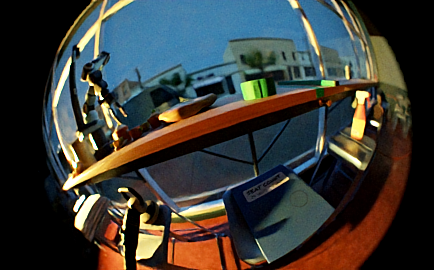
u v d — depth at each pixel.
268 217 0.242
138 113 3.739
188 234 0.797
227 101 0.369
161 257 0.159
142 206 0.294
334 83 0.216
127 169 0.271
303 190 0.270
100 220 0.228
